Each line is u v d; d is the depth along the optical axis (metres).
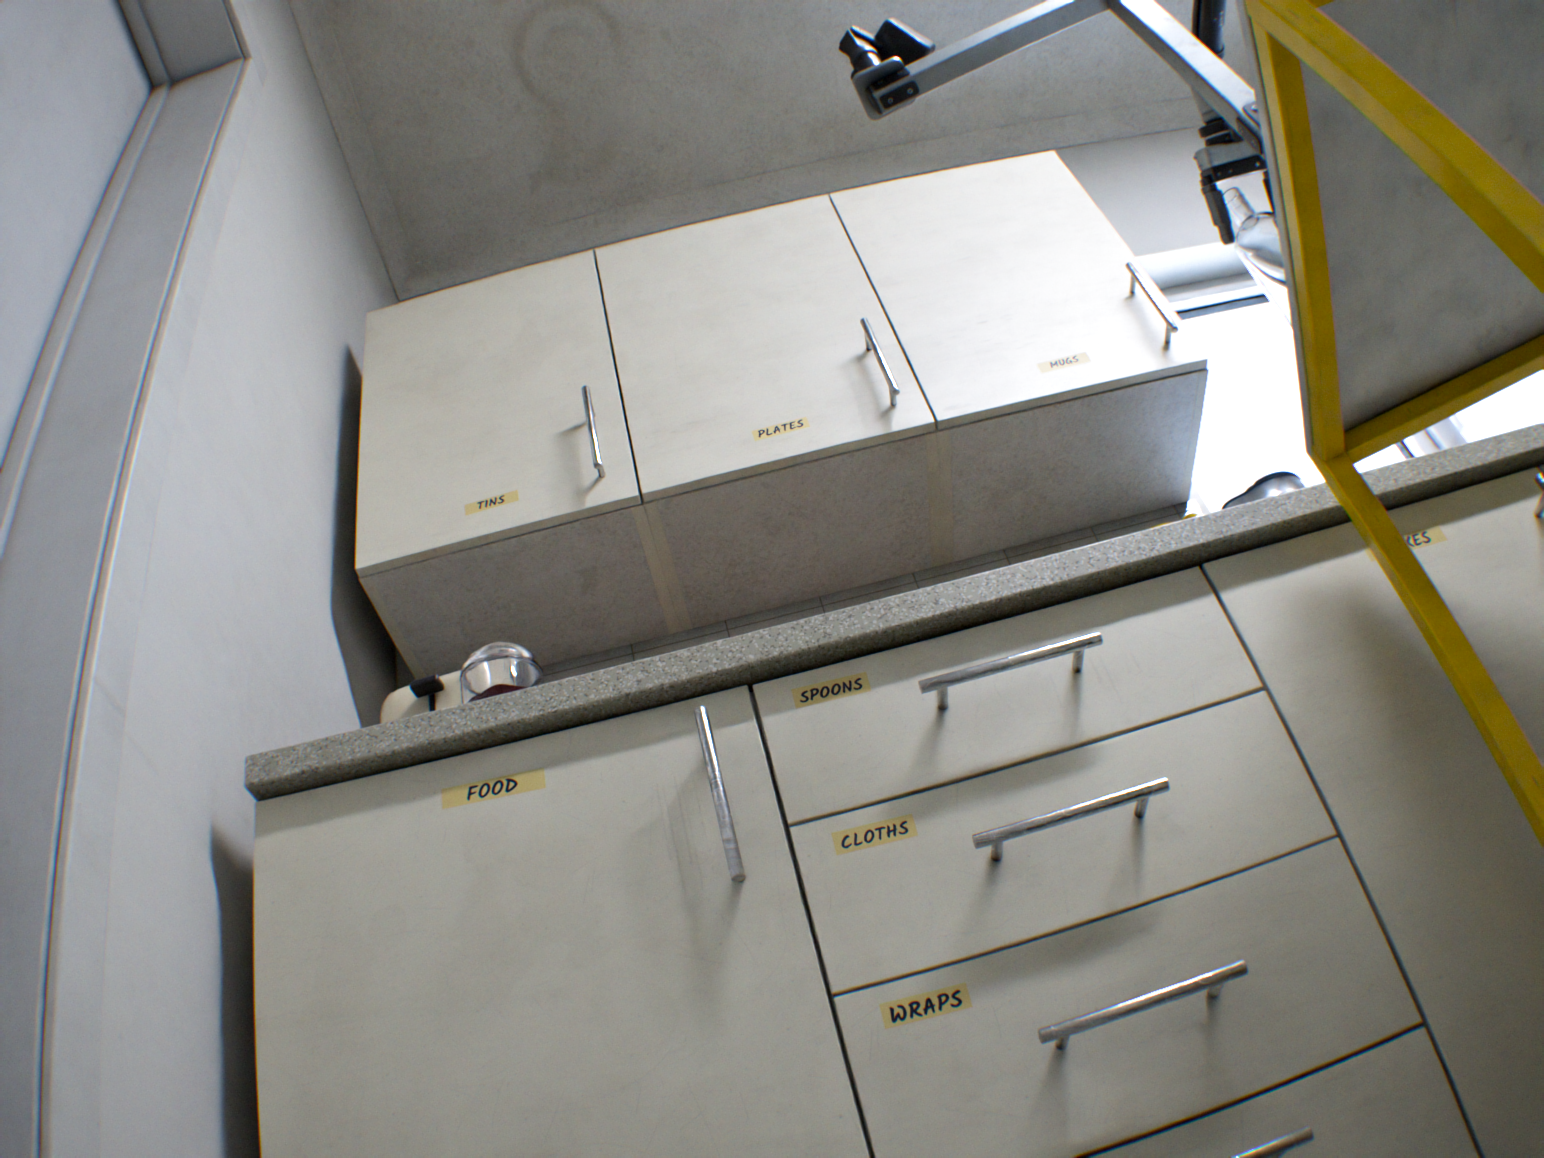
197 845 1.066
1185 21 2.533
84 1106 0.712
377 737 1.124
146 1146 0.794
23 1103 0.670
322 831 1.088
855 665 1.136
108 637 0.965
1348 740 1.009
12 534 1.044
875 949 0.956
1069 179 2.063
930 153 2.678
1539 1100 0.767
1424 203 0.930
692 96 2.472
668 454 1.736
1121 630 1.121
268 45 1.876
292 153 1.939
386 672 1.892
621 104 2.450
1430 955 0.868
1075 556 1.156
